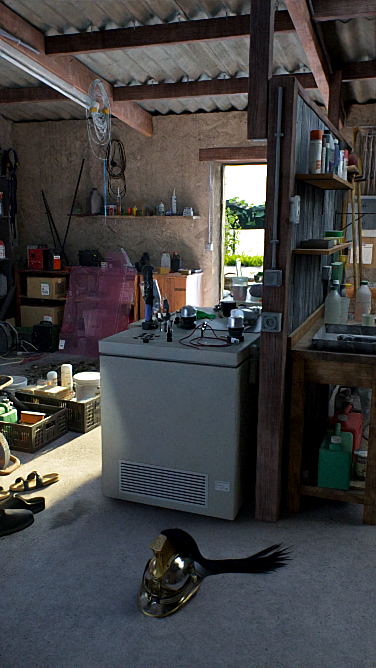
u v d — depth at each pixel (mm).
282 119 2504
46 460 3578
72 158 6984
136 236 6887
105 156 6838
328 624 2157
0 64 5414
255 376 2884
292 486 2962
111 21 4427
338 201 4315
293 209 2570
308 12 3704
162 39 4278
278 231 2596
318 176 2625
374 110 5769
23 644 2042
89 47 4482
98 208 6817
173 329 3210
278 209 2578
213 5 4050
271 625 2147
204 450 2806
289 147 2515
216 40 4199
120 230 6942
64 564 2510
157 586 2207
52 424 4018
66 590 2336
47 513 2938
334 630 2126
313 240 2989
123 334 3057
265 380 2742
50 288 6593
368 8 3663
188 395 2782
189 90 5412
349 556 2592
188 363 2756
